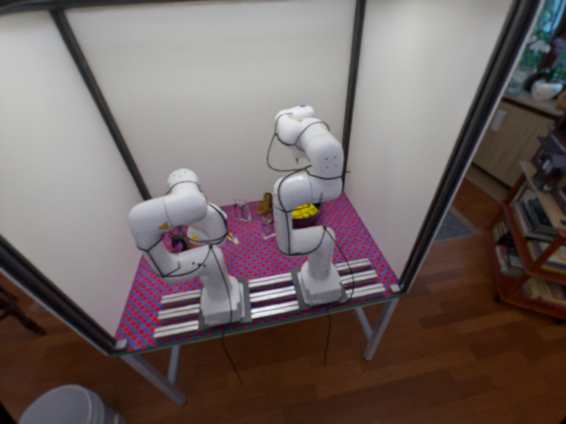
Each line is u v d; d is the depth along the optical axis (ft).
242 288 2.997
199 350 4.711
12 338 4.981
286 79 3.367
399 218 2.938
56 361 4.633
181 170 2.078
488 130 7.951
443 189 2.043
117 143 3.352
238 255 3.564
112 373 4.453
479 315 5.018
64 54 2.597
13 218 1.794
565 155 4.299
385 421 3.809
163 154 3.670
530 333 4.707
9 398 4.126
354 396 4.070
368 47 3.031
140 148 3.550
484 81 1.561
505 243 5.902
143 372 3.044
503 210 5.715
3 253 1.590
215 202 4.376
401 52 2.444
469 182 8.590
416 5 2.152
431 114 2.180
